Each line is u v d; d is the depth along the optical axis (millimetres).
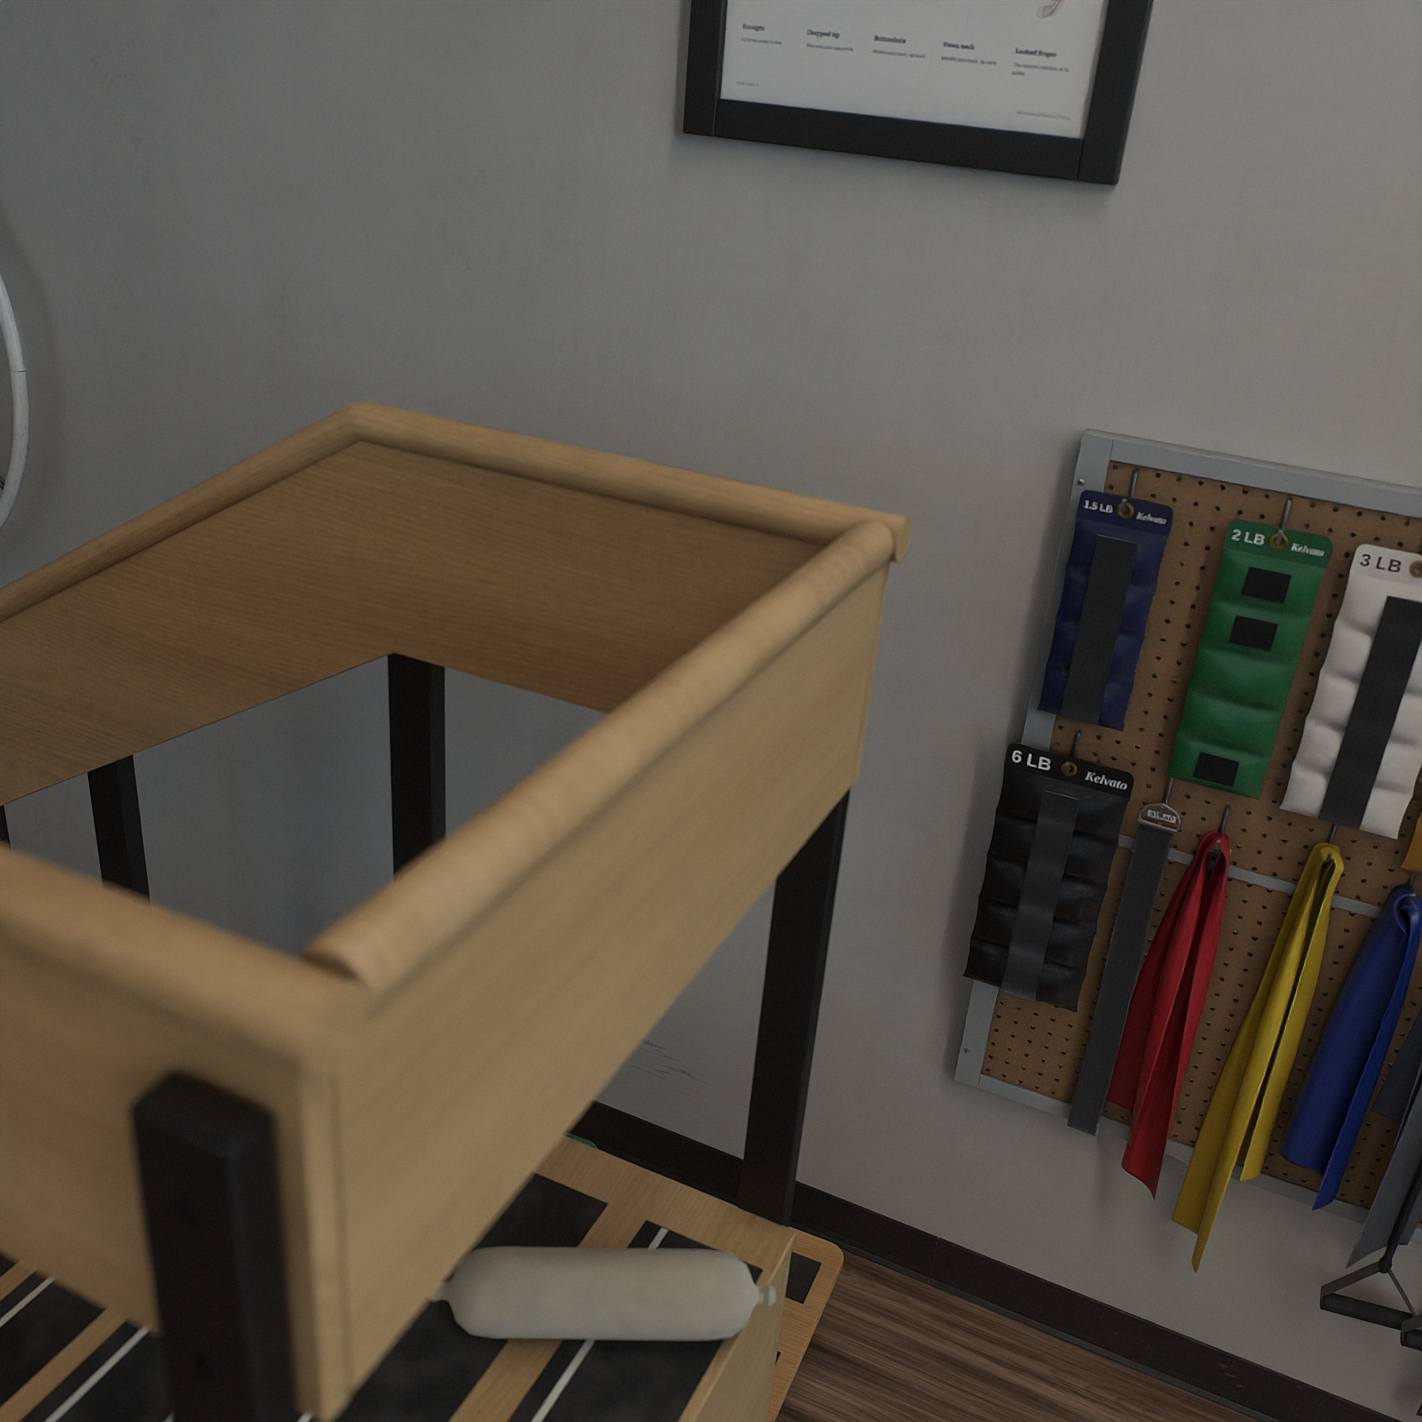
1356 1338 2046
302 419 2234
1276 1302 2081
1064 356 1699
